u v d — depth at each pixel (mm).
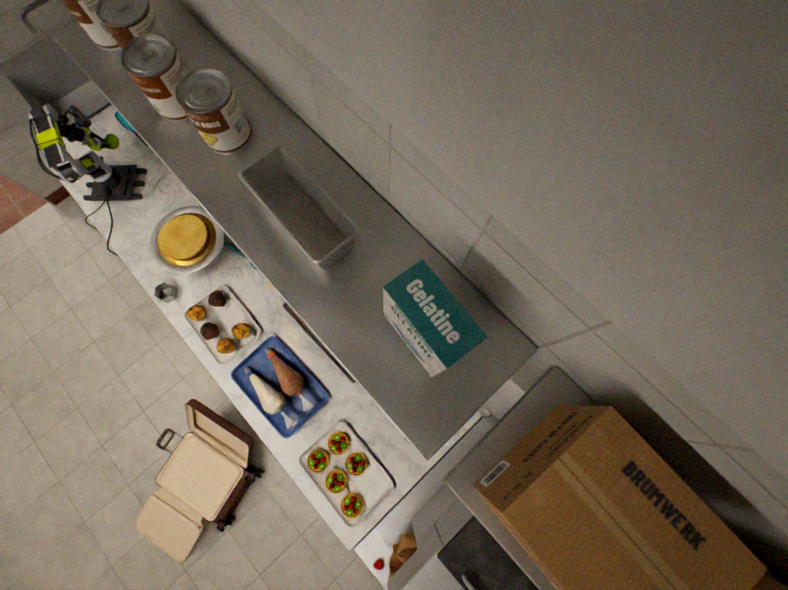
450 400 651
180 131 809
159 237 1540
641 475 470
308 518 2194
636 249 357
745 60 208
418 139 517
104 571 2133
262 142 799
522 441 619
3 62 1991
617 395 577
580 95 295
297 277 715
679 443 534
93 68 858
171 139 803
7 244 2690
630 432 484
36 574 2132
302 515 2198
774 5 187
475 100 385
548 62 297
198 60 861
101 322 2527
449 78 392
